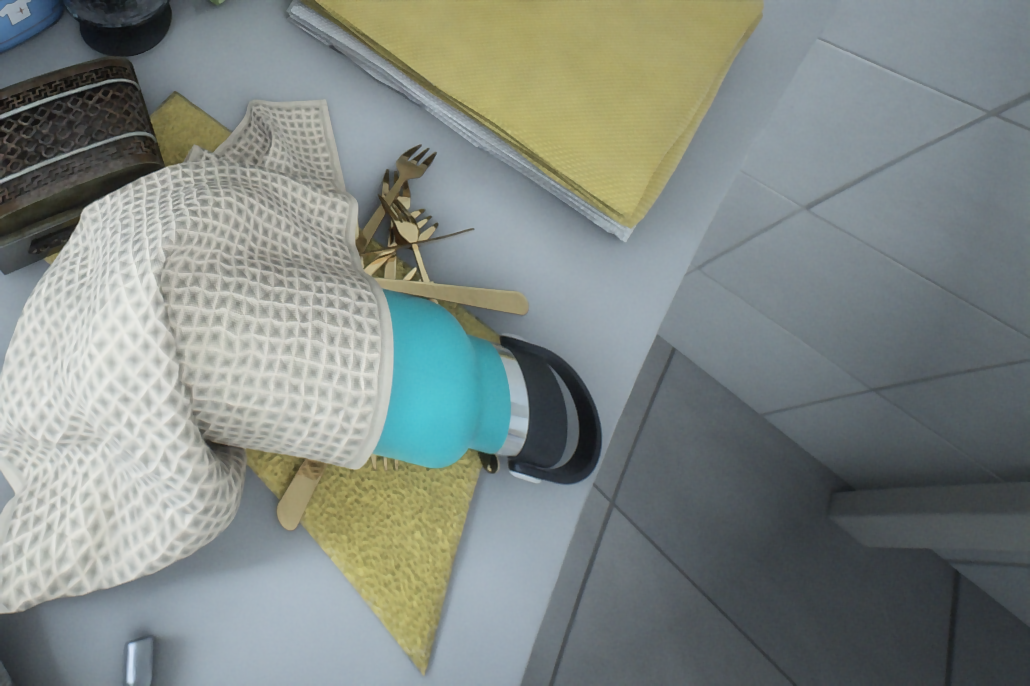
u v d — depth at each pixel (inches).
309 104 20.94
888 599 44.21
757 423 48.52
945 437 40.07
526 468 14.48
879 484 45.29
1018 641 44.02
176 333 12.35
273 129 19.18
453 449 13.50
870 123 32.24
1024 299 33.04
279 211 15.33
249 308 12.91
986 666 43.25
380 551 14.50
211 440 13.60
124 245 13.23
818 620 43.27
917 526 41.40
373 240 18.35
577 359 16.96
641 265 18.48
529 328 17.29
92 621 13.91
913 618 43.91
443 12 21.51
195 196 14.19
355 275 14.83
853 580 44.47
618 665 41.20
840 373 41.98
